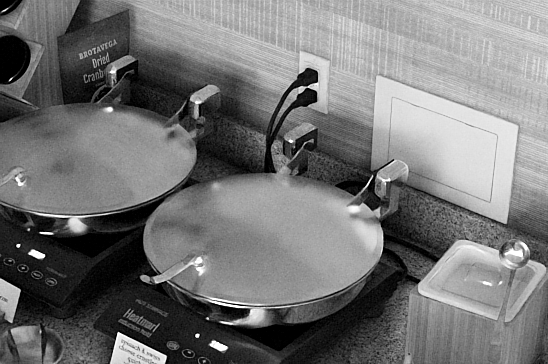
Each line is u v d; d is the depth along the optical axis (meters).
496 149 2.502
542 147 2.452
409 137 2.605
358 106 2.655
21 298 2.429
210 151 2.899
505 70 2.437
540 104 2.422
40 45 2.835
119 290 2.469
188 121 2.903
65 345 2.323
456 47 2.478
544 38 2.368
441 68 2.513
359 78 2.629
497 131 2.487
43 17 2.799
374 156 2.670
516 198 2.525
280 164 2.799
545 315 2.351
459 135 2.538
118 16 2.854
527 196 2.509
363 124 2.665
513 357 2.228
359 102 2.650
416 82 2.556
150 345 2.259
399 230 2.684
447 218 2.606
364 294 2.373
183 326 2.276
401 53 2.551
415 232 2.663
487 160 2.523
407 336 2.271
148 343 2.263
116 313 2.315
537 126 2.442
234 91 2.825
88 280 2.395
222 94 2.848
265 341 2.239
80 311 2.407
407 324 2.261
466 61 2.476
